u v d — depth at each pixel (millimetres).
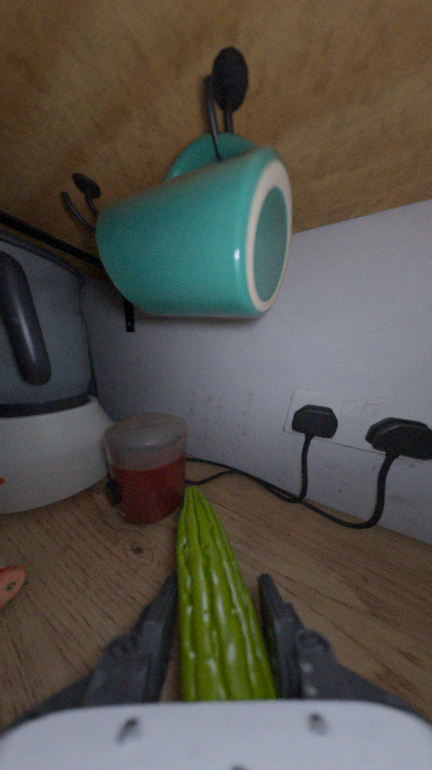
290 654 58
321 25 69
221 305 98
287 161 116
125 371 382
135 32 73
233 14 68
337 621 134
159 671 61
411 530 206
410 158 110
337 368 197
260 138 105
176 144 110
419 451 157
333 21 68
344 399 194
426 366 164
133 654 54
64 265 174
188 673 64
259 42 73
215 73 81
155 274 92
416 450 158
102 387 445
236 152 84
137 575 154
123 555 169
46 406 200
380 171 119
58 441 201
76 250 230
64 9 69
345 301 178
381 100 87
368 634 128
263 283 98
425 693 106
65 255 250
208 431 315
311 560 174
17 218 183
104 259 100
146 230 80
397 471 197
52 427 199
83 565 159
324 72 80
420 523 200
